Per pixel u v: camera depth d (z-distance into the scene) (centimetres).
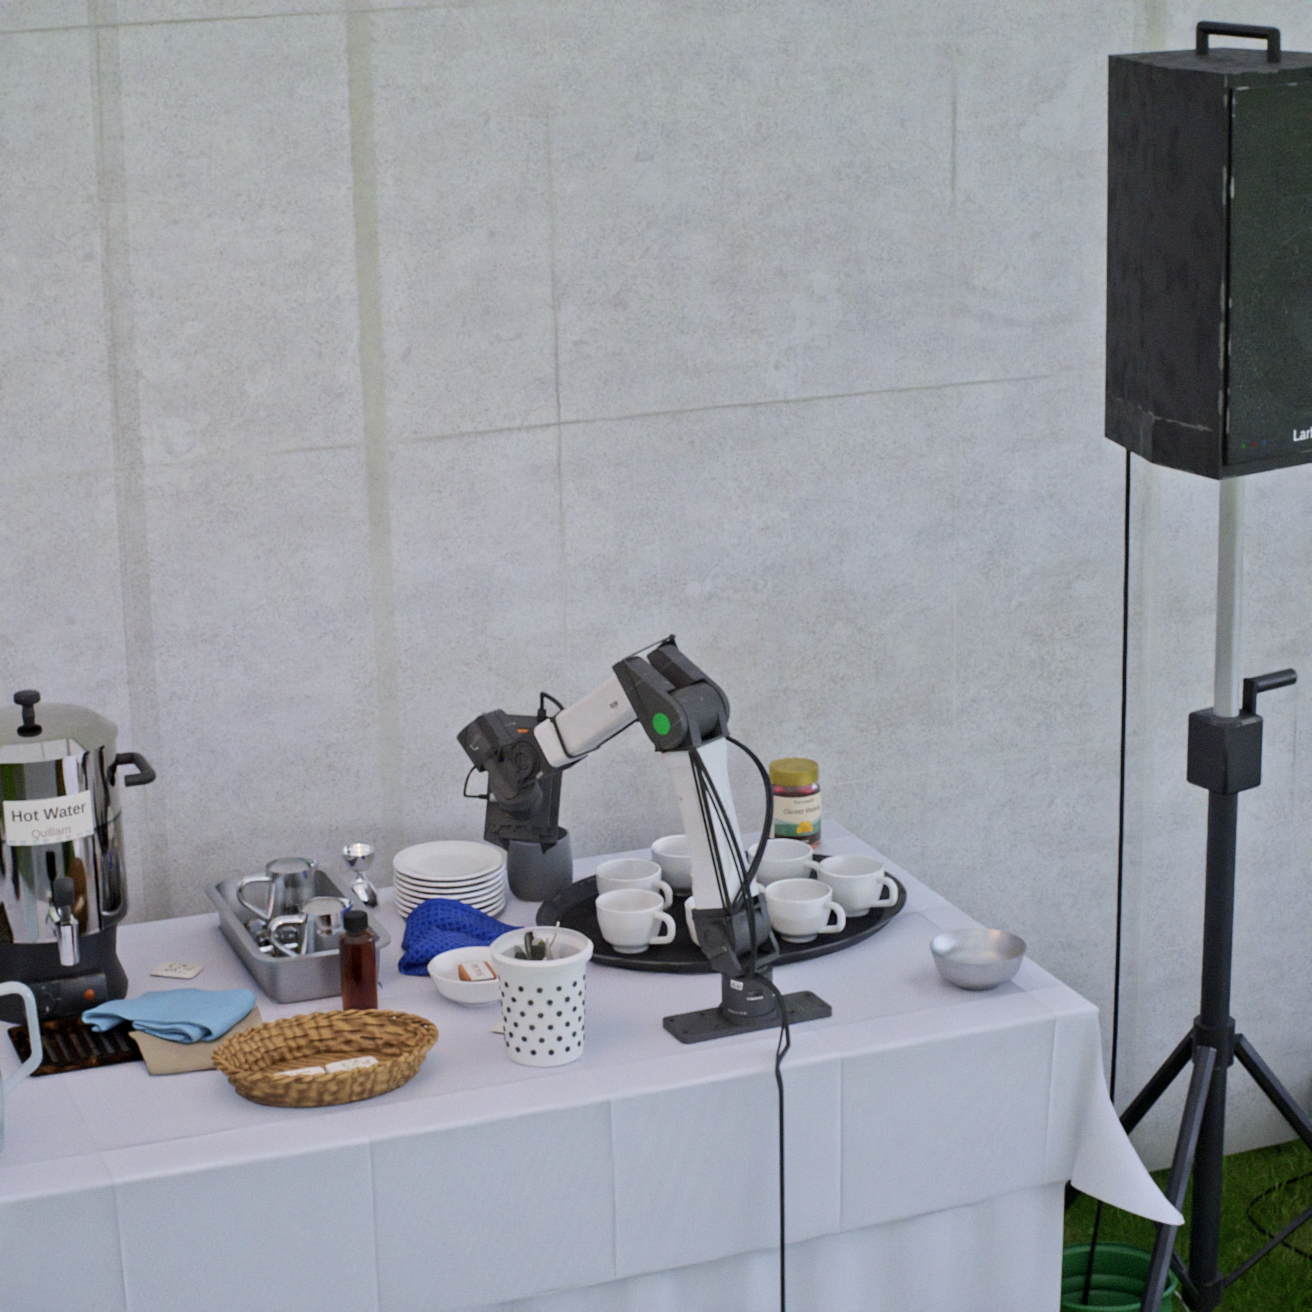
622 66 412.6
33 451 395.6
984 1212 373.6
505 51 406.1
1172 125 369.6
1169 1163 491.9
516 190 411.5
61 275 391.3
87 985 369.5
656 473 429.6
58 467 397.5
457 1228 344.7
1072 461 453.6
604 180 415.8
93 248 392.4
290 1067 355.6
